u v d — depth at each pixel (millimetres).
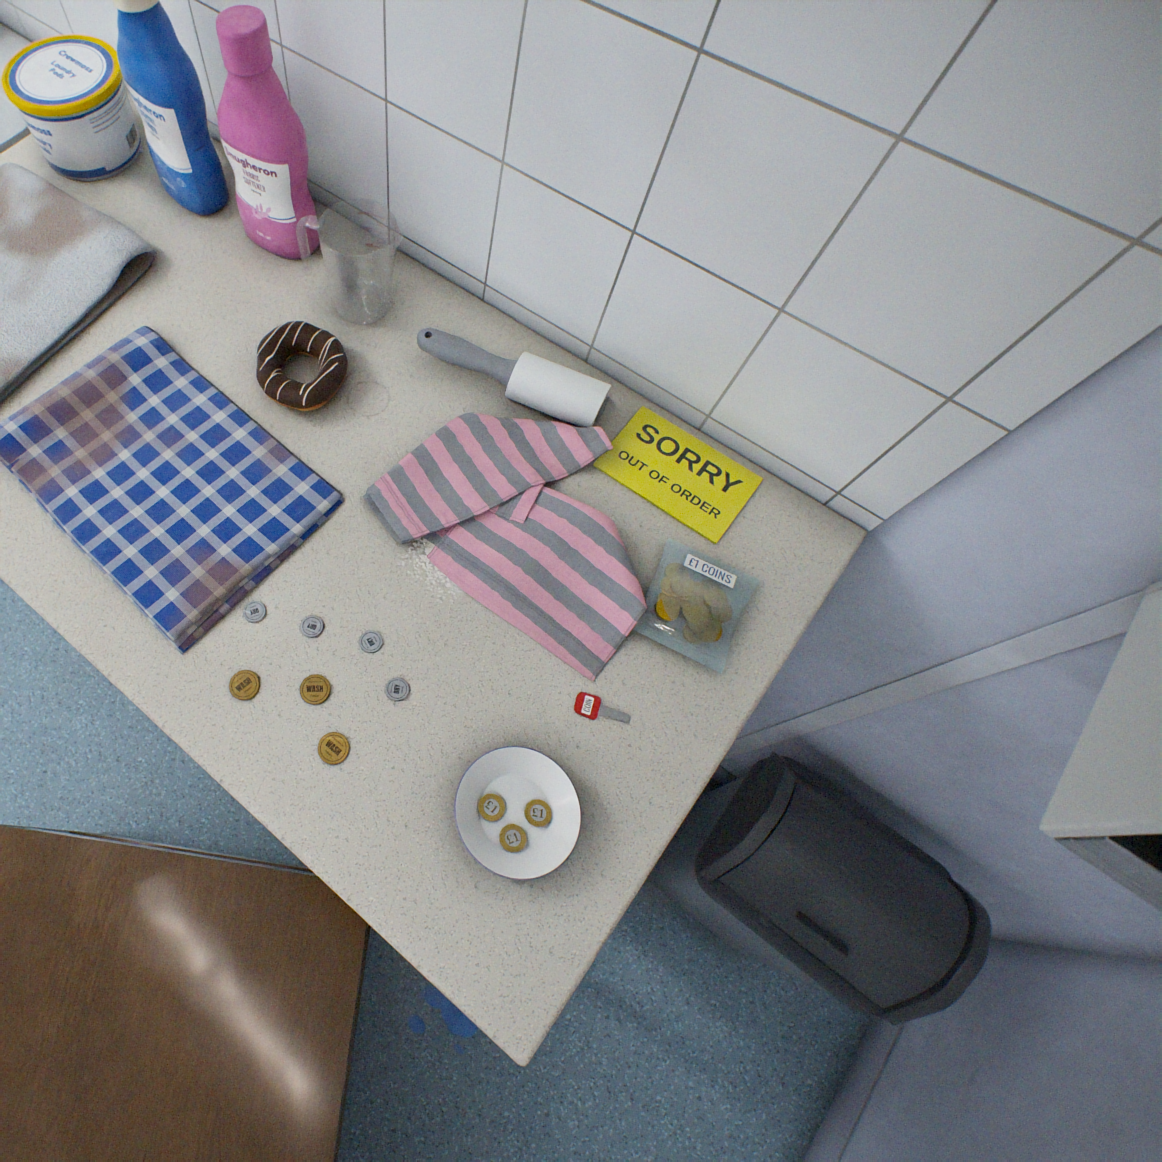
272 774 609
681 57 494
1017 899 1032
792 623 656
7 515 713
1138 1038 874
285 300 819
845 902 925
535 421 730
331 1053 898
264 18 635
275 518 698
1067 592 612
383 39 645
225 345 795
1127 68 361
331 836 588
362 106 722
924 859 1019
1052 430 522
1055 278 446
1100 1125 846
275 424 752
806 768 1071
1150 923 871
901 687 848
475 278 802
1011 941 1136
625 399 758
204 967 938
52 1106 880
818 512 701
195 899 970
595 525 669
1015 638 682
